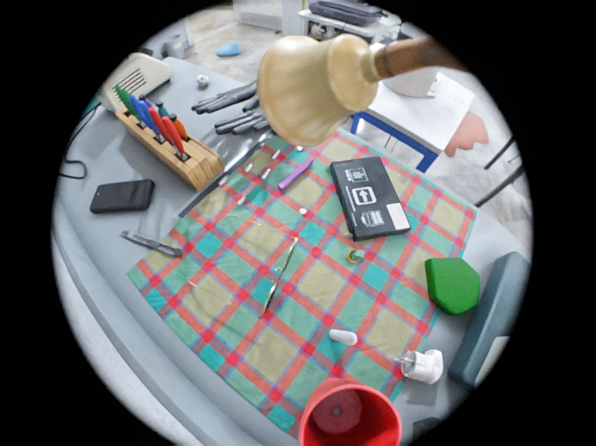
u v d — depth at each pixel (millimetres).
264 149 451
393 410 188
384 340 302
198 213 388
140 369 224
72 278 265
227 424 242
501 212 1411
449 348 295
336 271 345
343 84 108
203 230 374
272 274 342
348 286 335
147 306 320
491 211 1412
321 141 167
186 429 200
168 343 299
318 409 259
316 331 308
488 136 1762
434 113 478
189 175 364
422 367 254
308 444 192
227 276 341
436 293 309
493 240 369
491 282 311
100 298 273
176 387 239
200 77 534
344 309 321
